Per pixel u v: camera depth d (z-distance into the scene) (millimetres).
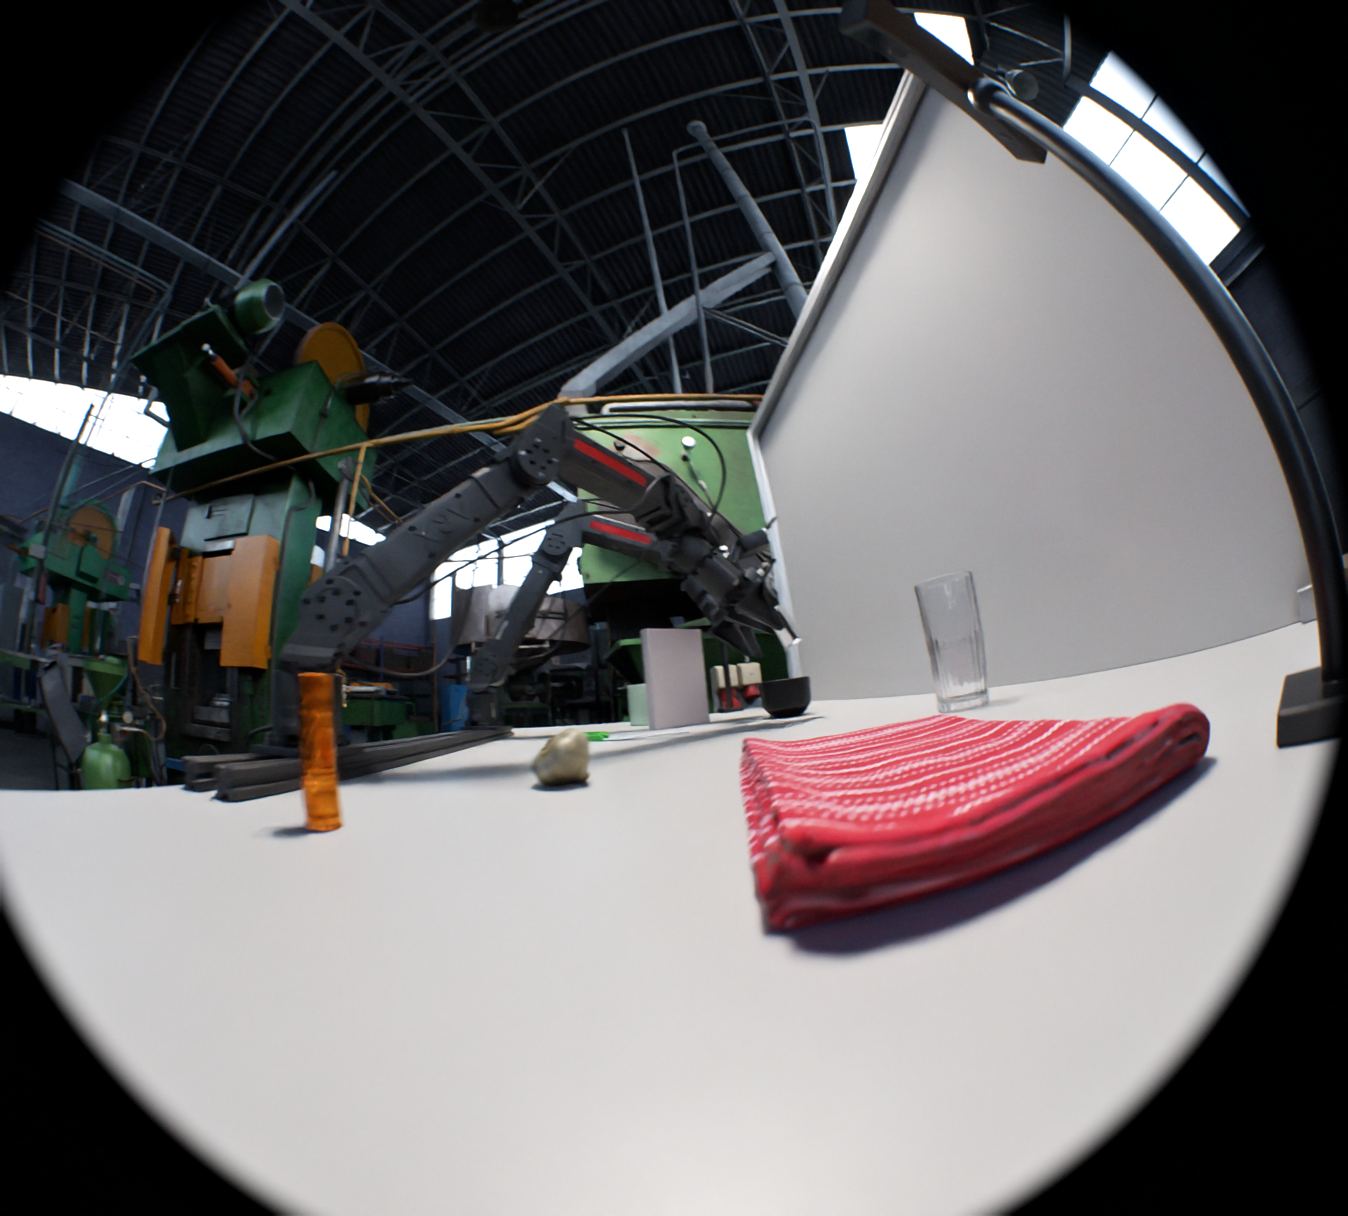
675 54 3165
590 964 68
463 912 89
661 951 72
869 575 810
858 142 4279
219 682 1993
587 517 834
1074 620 331
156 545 1546
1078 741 94
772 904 78
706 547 636
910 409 606
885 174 444
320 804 142
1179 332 116
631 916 90
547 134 4615
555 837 162
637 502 588
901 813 103
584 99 4008
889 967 50
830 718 552
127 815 74
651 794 238
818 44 2552
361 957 58
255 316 1488
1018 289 309
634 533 841
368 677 14874
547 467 446
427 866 120
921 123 301
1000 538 452
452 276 7280
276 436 1792
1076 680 295
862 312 670
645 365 10120
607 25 2605
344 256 6042
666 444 2147
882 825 93
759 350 9524
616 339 7757
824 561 1007
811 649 1110
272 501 2044
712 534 636
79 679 1147
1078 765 63
